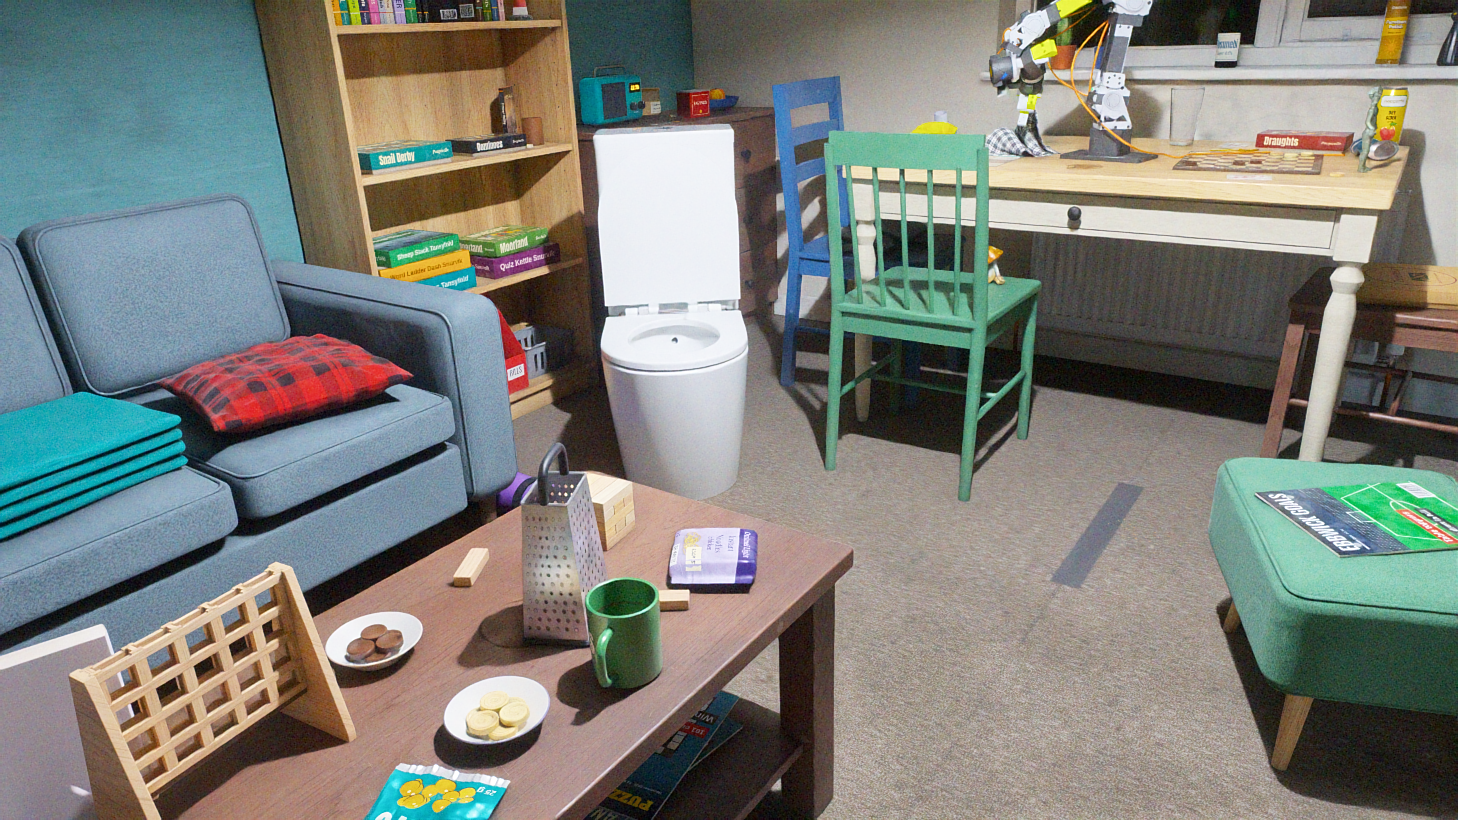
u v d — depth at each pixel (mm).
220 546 1711
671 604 1208
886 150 2187
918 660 1813
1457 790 1466
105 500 1578
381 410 1941
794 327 3120
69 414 1681
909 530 2273
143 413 1675
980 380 2304
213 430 1850
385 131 2748
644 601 1108
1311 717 1628
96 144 2185
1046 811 1458
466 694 1039
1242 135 2848
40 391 1891
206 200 2167
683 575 1256
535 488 1153
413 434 1954
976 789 1505
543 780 945
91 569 1496
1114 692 1706
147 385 2071
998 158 2576
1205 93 2868
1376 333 2233
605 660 1019
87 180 2184
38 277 1911
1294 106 2752
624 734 1002
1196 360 3113
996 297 2439
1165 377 3149
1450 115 2559
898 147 2169
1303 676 1397
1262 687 1704
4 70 2020
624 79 3209
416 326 2054
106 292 1973
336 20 2322
